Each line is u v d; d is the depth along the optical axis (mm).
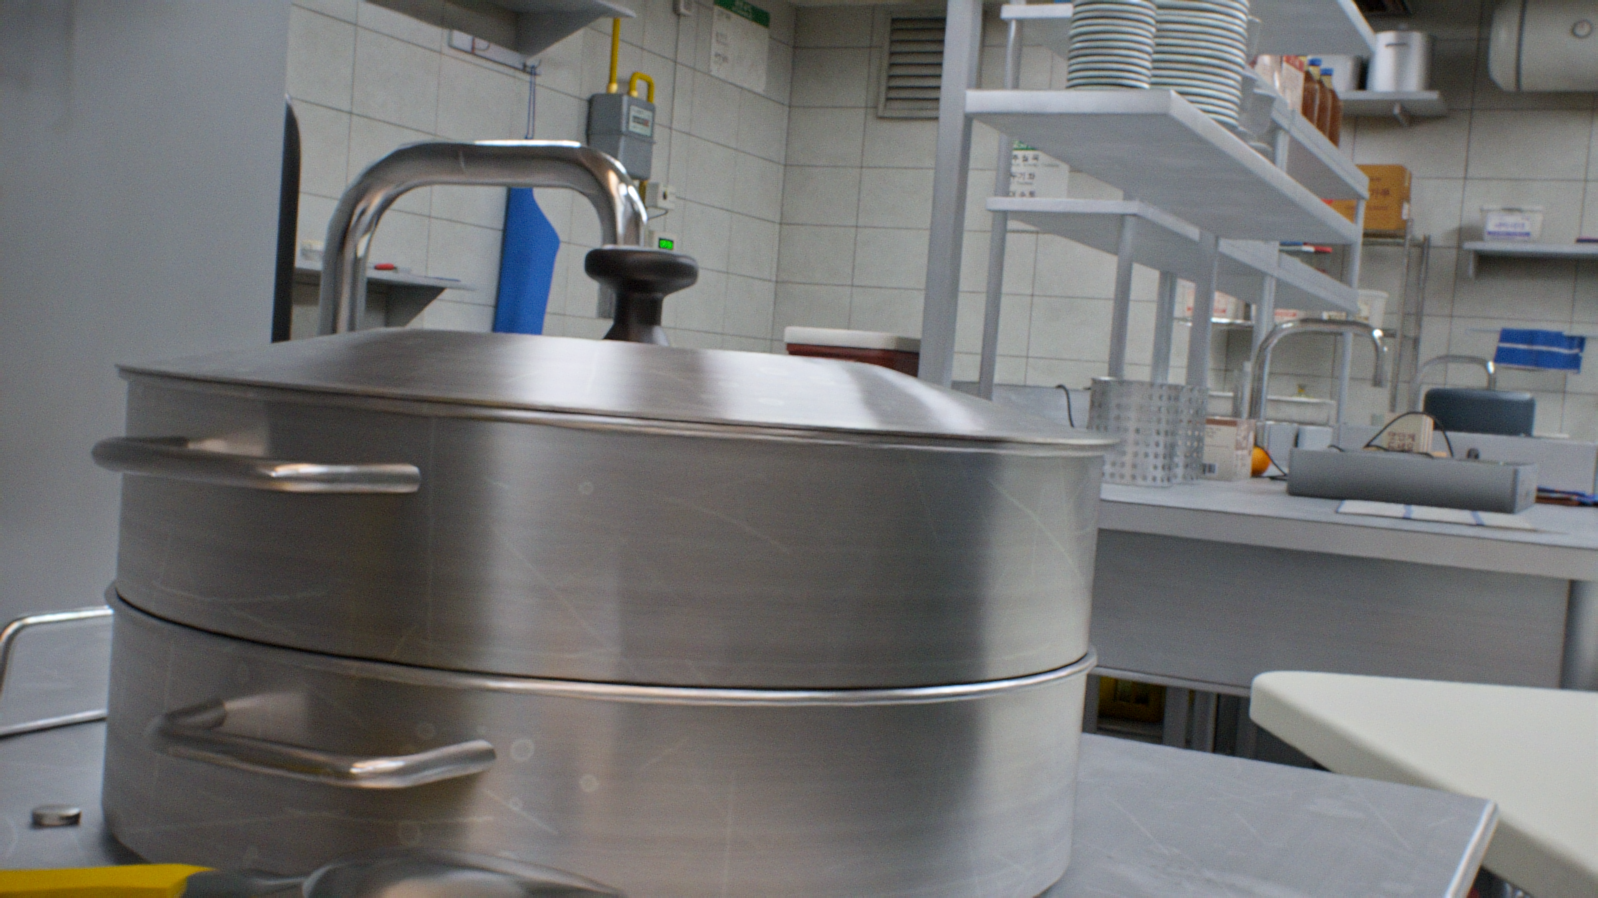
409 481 446
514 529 446
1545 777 1125
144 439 473
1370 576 1837
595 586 446
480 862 328
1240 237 3040
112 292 920
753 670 455
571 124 6334
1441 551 1730
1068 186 7343
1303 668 1866
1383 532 1752
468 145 863
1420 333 6730
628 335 588
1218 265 3729
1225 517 1816
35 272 877
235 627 473
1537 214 6429
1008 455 494
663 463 446
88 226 903
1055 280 7369
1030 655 511
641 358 502
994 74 7474
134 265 932
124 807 511
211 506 479
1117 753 776
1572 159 6557
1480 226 6687
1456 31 6720
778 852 460
